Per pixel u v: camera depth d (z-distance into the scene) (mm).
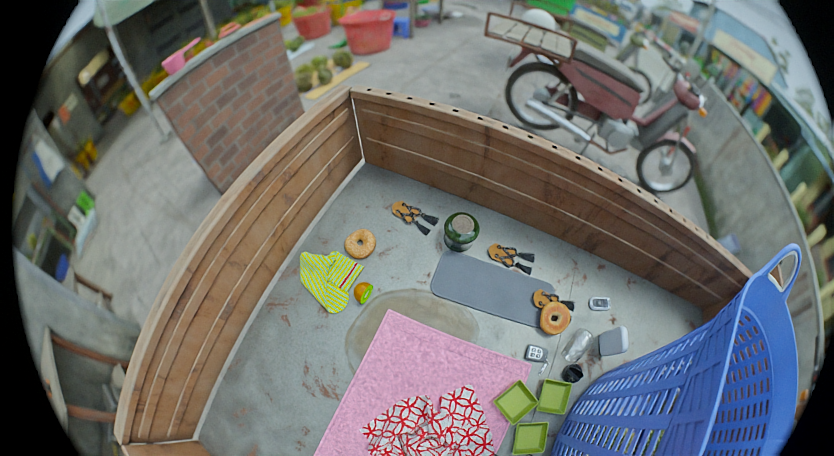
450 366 553
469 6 4680
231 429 400
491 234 747
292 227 656
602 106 1333
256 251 544
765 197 743
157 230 1291
